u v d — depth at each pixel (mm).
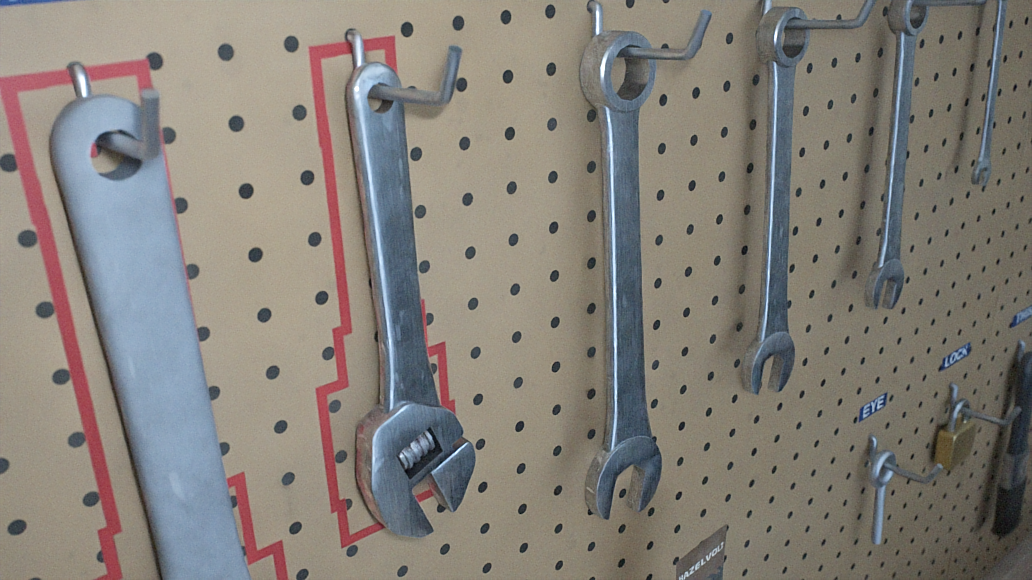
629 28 454
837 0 556
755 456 643
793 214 589
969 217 751
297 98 354
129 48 311
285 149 357
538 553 523
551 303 473
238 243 356
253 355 373
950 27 648
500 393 468
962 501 918
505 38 408
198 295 351
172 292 315
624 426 490
